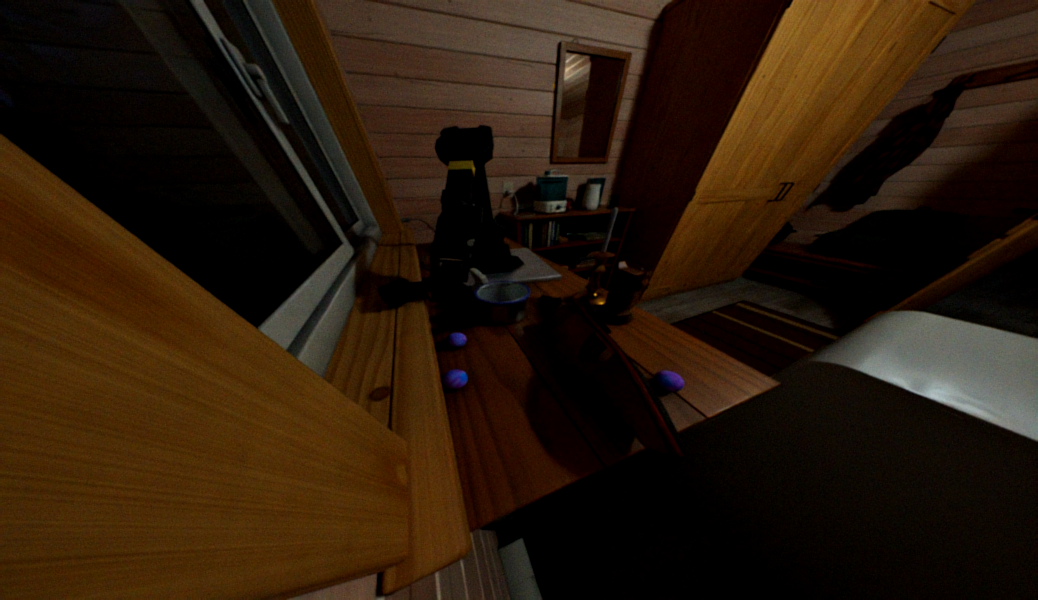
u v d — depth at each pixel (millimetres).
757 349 1405
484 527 481
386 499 114
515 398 315
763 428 464
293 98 551
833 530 421
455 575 219
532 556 659
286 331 213
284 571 57
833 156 1492
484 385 336
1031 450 241
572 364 313
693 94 1146
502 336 440
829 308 1810
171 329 51
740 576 617
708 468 621
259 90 304
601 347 378
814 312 1764
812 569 478
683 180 1308
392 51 943
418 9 899
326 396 96
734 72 995
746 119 1089
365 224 816
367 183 760
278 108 318
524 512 496
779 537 516
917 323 422
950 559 314
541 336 437
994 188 1360
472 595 249
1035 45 1179
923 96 1463
